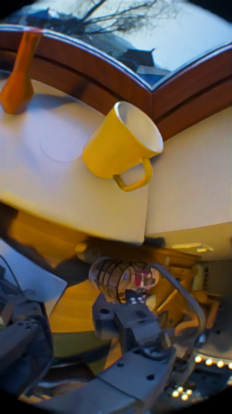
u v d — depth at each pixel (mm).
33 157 140
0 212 177
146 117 154
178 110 188
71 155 174
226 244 235
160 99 186
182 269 446
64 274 223
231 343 366
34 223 214
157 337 56
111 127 121
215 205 138
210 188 151
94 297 243
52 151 157
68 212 155
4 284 126
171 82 145
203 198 157
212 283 1018
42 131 152
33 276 175
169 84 150
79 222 161
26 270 171
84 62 132
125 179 228
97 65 138
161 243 305
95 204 181
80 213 164
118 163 154
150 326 67
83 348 175
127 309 97
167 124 226
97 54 119
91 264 262
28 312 82
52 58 115
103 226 180
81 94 193
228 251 353
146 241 307
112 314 105
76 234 260
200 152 182
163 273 52
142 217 232
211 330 675
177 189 204
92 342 194
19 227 195
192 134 207
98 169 174
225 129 141
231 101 116
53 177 152
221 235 170
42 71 133
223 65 67
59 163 161
